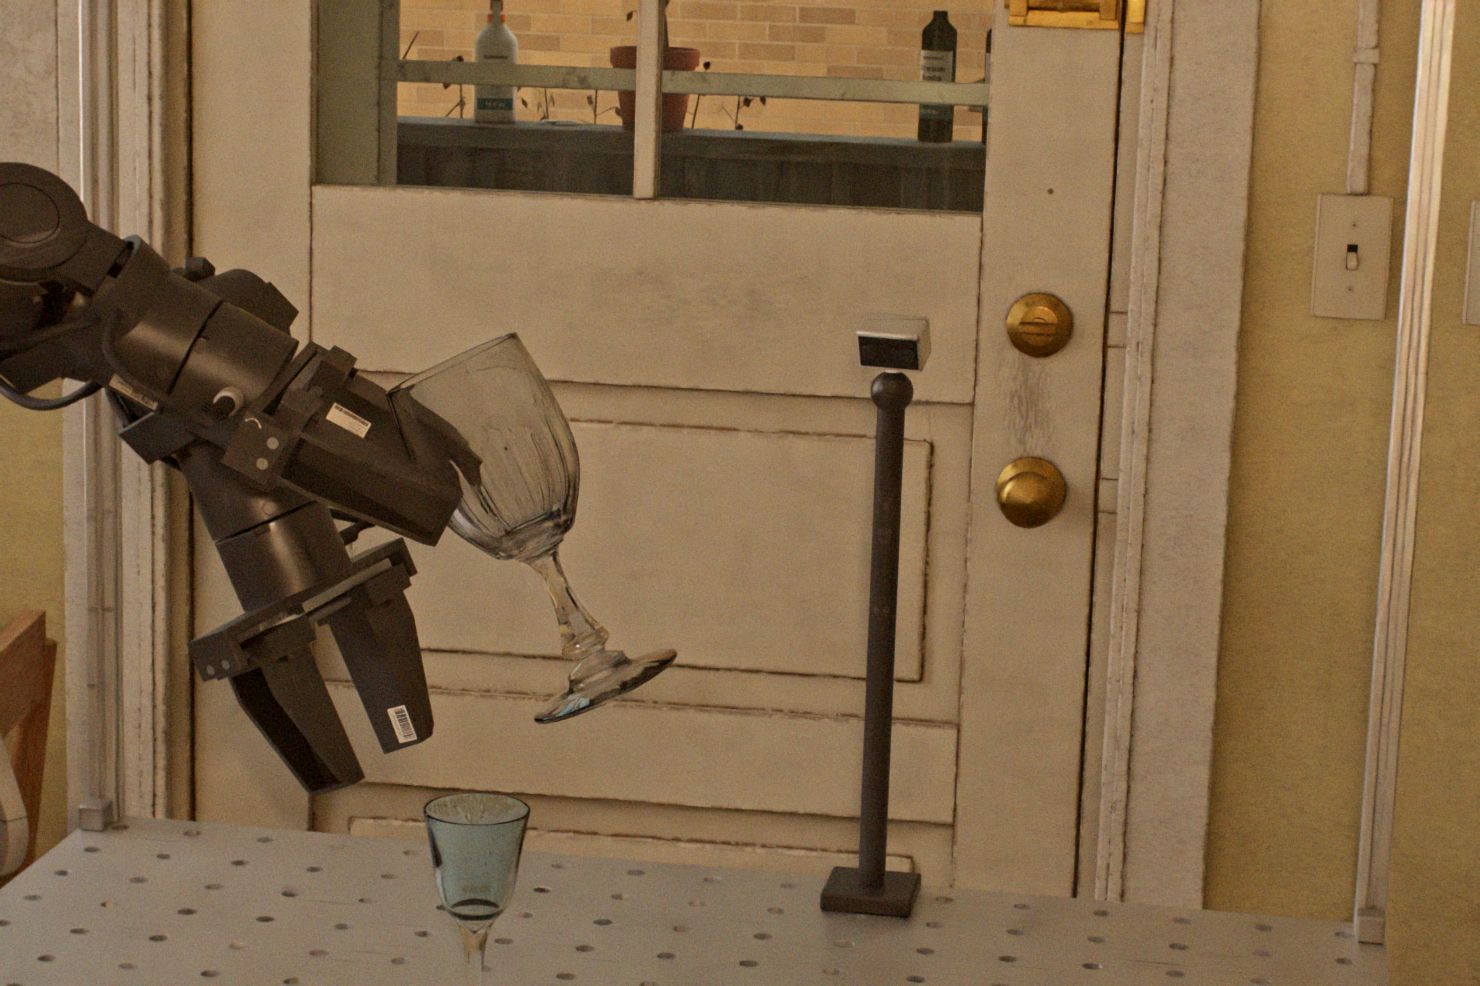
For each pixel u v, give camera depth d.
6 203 1.331
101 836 2.157
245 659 1.458
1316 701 2.993
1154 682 2.990
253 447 1.295
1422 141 1.940
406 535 1.330
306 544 1.496
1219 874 3.039
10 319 1.335
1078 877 3.059
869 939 2.003
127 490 3.091
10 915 1.995
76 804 3.164
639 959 1.953
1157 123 2.883
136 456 3.083
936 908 2.066
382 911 2.025
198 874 2.085
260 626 1.500
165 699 3.131
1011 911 2.065
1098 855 3.032
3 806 1.722
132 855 2.119
